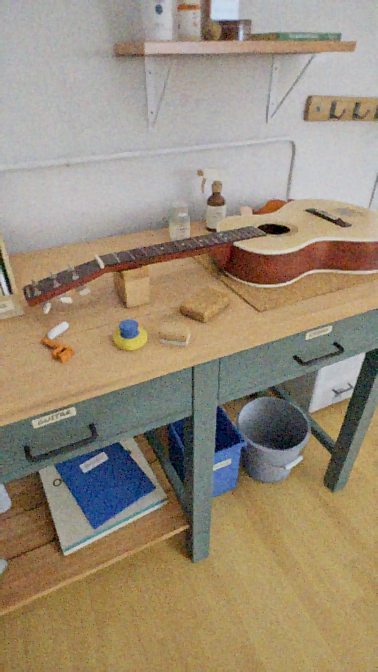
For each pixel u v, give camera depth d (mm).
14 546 1139
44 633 1135
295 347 898
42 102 964
